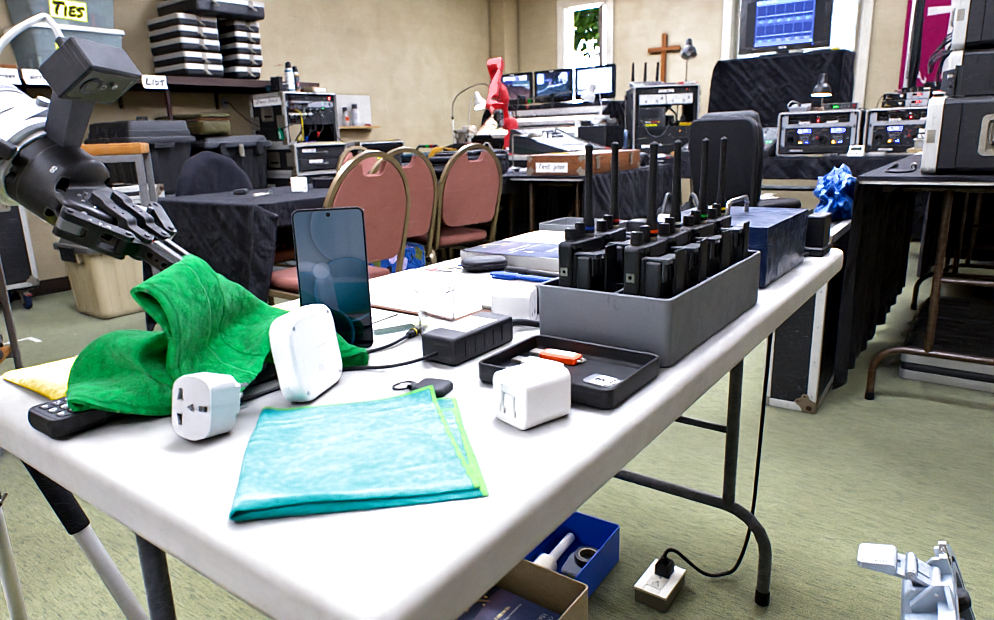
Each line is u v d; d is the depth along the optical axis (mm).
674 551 1443
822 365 2339
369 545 391
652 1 7283
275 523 417
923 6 5378
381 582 358
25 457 590
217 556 410
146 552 706
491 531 407
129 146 2147
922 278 3492
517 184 3905
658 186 4279
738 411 1346
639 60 7508
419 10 7248
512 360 674
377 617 336
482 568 397
